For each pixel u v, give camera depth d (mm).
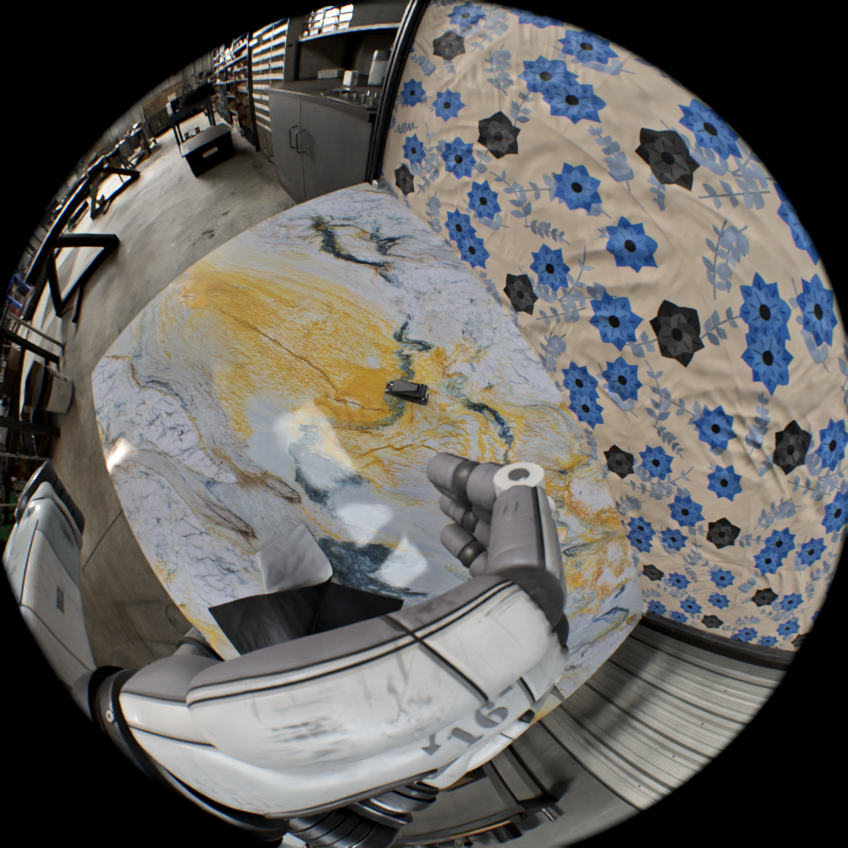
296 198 957
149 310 272
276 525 305
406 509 343
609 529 416
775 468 91
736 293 85
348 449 335
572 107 73
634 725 417
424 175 302
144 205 766
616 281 211
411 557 337
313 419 329
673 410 229
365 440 341
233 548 286
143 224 794
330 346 342
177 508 270
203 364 299
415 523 343
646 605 427
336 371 341
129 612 625
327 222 358
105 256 648
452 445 364
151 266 852
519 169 193
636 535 392
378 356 355
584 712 775
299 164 671
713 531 208
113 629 508
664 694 464
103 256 624
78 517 94
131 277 802
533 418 395
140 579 715
